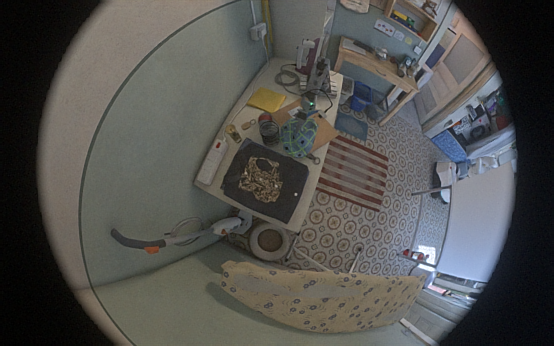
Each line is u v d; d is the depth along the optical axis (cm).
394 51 77.5
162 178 41.0
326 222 125.5
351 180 134.5
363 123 151.9
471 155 70.4
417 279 30.1
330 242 119.7
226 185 54.3
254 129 65.7
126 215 25.5
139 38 11.6
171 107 35.0
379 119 153.6
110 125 16.1
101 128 13.5
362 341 19.3
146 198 34.5
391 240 112.0
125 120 20.4
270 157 55.7
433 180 116.8
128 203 26.5
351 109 158.6
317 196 133.0
